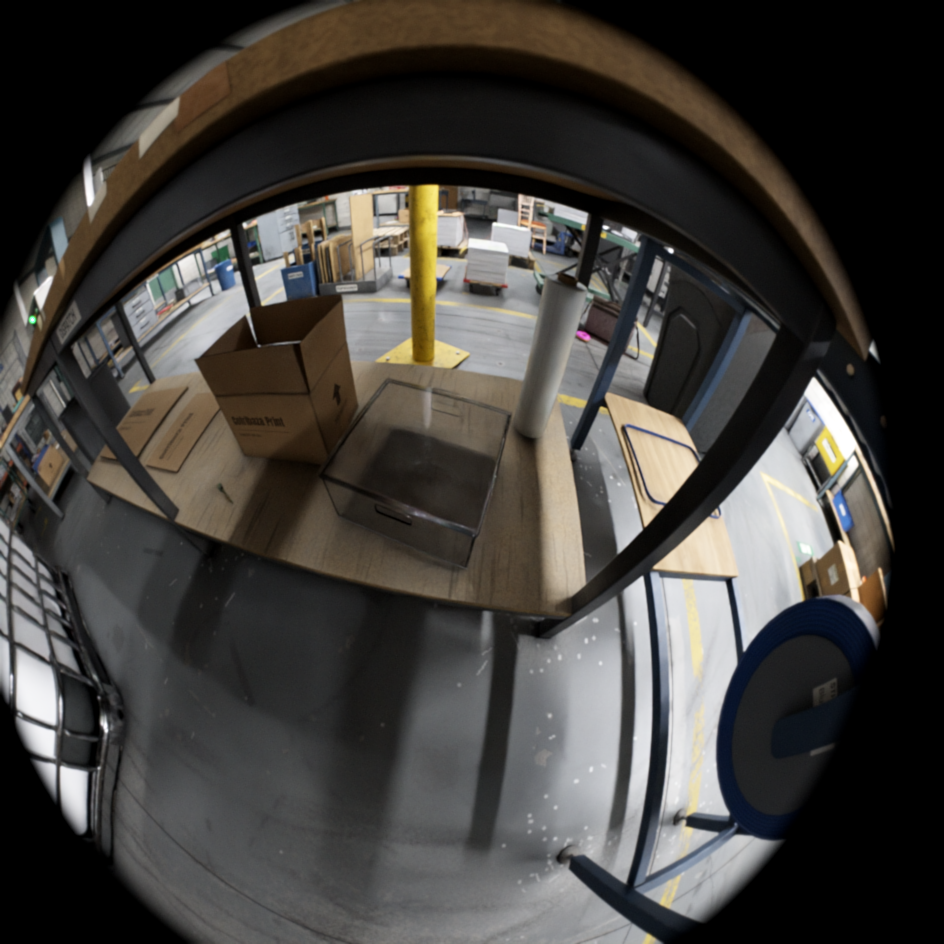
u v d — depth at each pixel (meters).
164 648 0.602
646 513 0.574
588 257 0.547
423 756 0.548
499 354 1.460
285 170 0.086
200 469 0.719
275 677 0.625
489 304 1.899
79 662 0.377
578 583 0.563
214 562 0.788
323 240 1.987
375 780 0.508
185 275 3.691
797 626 0.148
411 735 0.576
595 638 0.696
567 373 1.404
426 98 0.058
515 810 0.460
